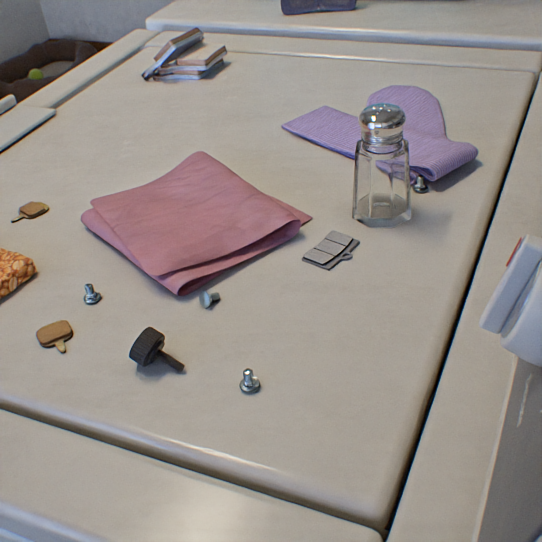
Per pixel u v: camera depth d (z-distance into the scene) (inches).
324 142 24.85
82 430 15.90
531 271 12.13
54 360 17.37
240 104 28.67
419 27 34.11
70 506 13.96
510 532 10.06
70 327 18.08
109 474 14.50
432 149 22.93
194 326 17.91
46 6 136.89
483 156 23.47
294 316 17.86
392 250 19.73
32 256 21.16
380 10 36.70
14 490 14.39
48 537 13.95
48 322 18.58
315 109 27.63
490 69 29.28
